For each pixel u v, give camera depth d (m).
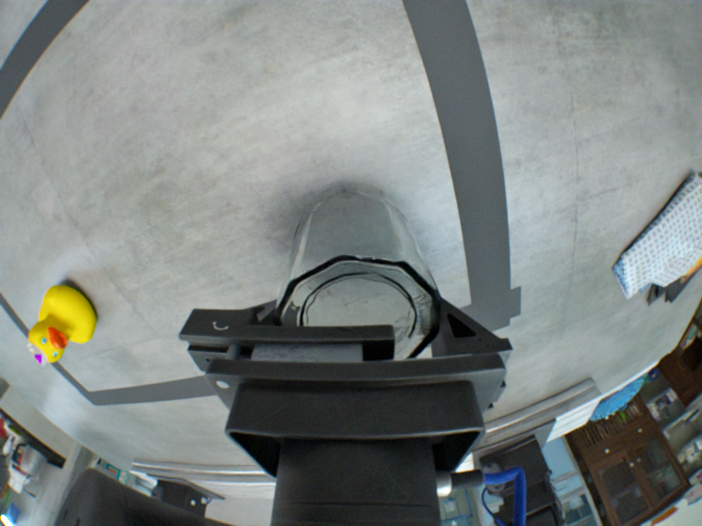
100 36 0.112
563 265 0.236
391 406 0.083
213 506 0.783
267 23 0.131
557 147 0.178
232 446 0.398
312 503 0.062
